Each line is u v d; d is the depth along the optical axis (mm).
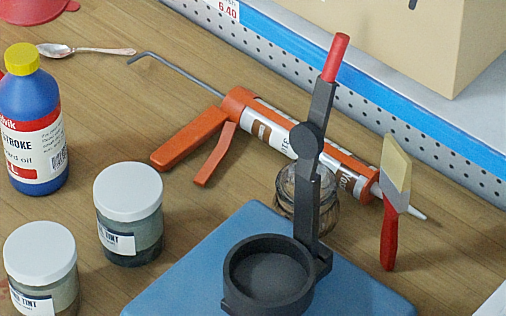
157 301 1678
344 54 1555
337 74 1561
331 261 1691
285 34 1589
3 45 2183
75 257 1756
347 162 1935
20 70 1824
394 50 1520
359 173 1924
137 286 1848
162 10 2239
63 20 2223
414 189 1967
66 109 2082
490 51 1525
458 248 1891
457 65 1470
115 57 2162
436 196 1958
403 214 1934
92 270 1868
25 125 1863
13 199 1957
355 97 2047
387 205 1789
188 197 1958
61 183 1964
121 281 1854
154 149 2024
